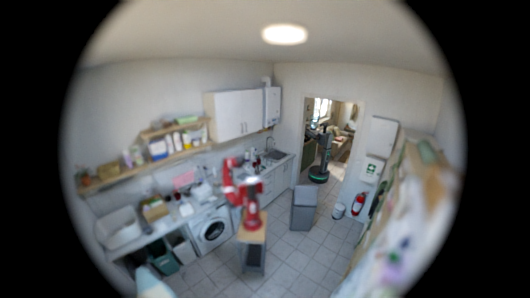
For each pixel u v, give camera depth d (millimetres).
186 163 2003
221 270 1840
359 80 1968
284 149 3333
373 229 1477
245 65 2387
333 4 459
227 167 1564
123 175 1309
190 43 1085
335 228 2486
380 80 1770
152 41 837
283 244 2262
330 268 1826
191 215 1685
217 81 2119
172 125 1707
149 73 1436
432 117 1415
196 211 1749
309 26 763
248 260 1792
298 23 732
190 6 477
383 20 479
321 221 2658
